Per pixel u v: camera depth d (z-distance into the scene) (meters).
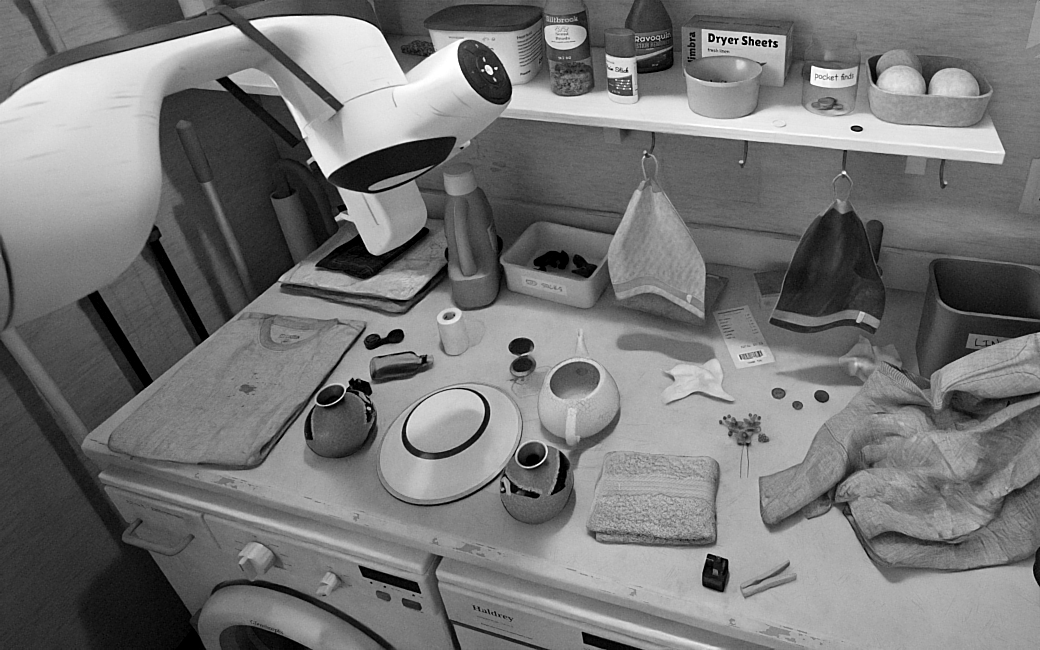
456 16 1.074
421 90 0.547
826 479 0.875
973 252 1.233
